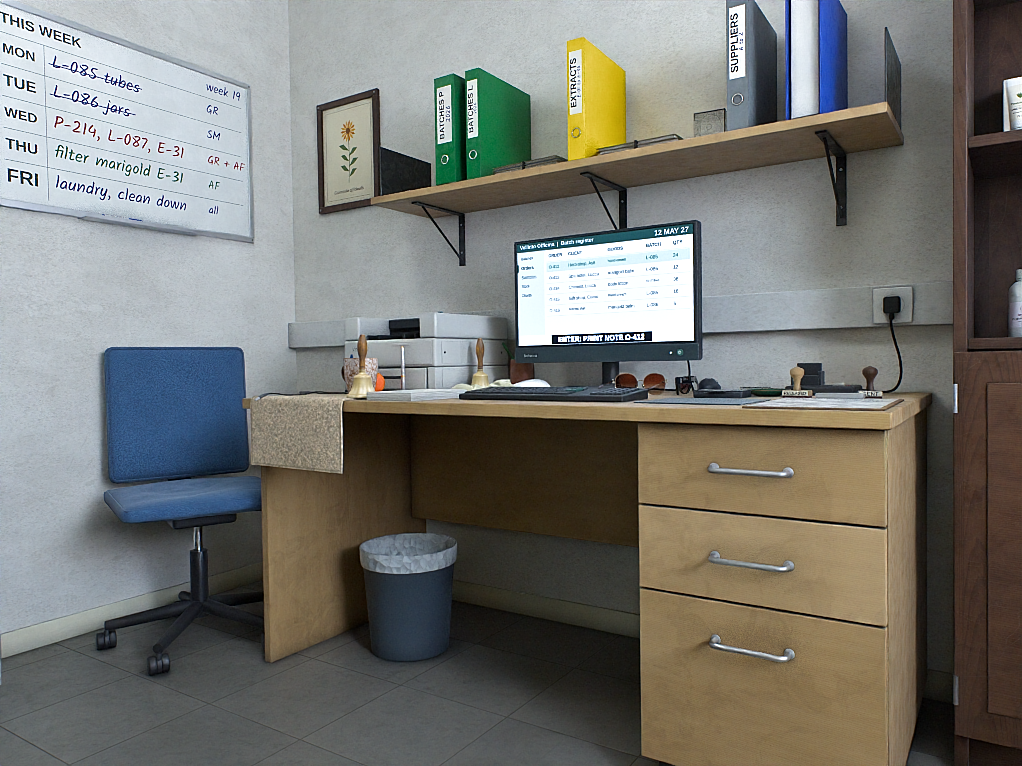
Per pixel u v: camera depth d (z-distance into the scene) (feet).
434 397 5.961
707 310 6.741
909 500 4.814
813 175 6.334
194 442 8.075
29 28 7.263
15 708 6.021
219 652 7.127
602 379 6.779
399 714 5.806
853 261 6.180
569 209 7.644
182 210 8.602
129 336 8.119
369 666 6.738
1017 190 5.487
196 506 6.771
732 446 4.368
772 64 6.296
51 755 5.278
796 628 4.197
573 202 7.616
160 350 7.999
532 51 7.835
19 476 7.220
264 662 6.868
